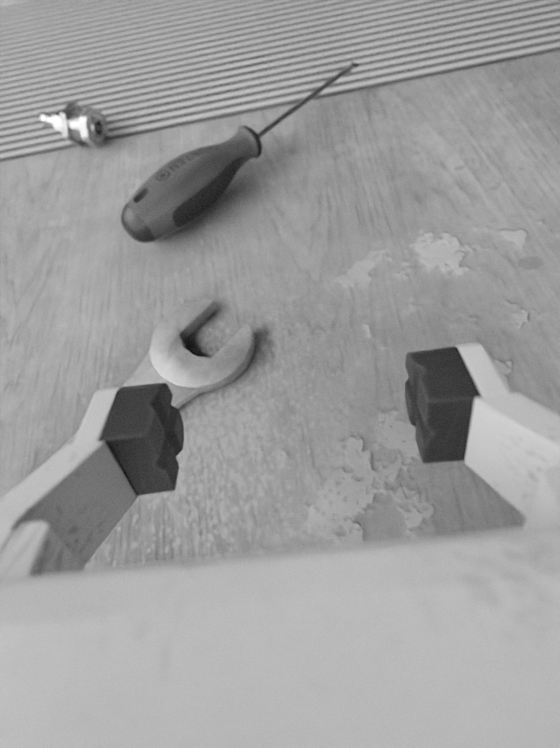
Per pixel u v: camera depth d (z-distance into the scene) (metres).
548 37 0.328
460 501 0.187
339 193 0.279
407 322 0.230
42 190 0.313
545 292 0.230
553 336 0.218
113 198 0.301
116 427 0.091
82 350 0.245
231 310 0.247
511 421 0.078
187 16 0.403
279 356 0.230
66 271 0.274
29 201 0.309
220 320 0.244
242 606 0.052
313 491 0.196
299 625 0.050
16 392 0.237
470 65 0.323
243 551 0.188
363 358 0.224
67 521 0.084
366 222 0.266
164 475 0.096
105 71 0.375
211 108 0.334
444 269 0.243
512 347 0.217
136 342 0.244
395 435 0.203
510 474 0.084
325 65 0.343
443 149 0.287
